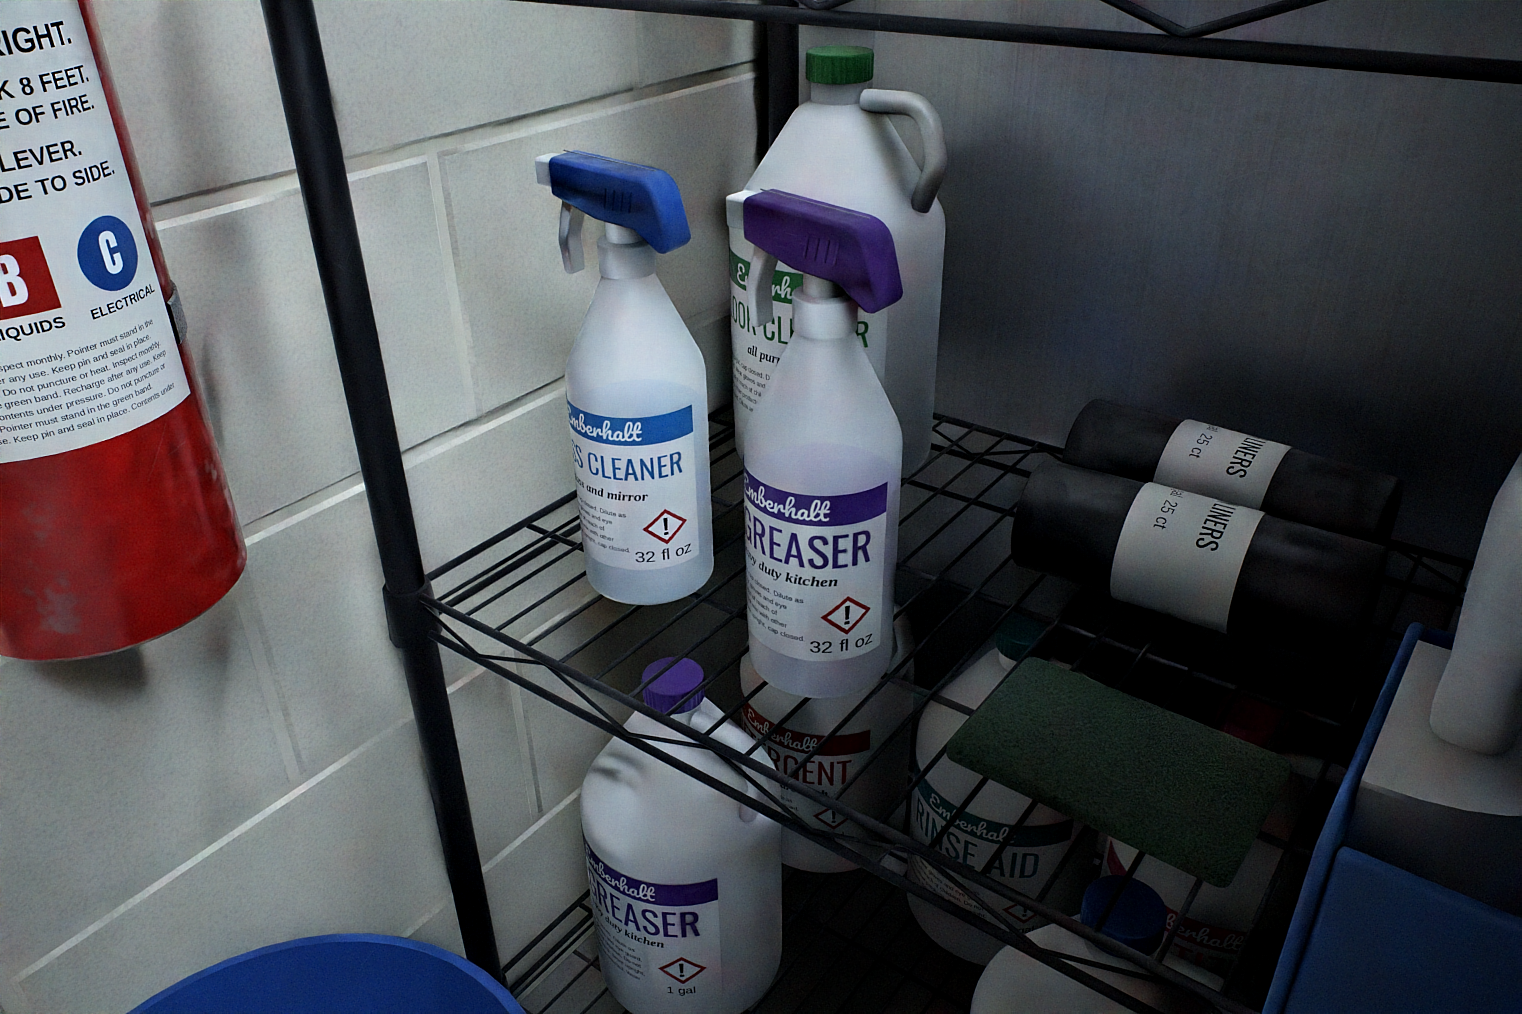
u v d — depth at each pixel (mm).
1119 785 577
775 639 639
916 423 854
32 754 654
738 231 800
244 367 690
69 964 712
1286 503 725
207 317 662
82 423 483
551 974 1156
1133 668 673
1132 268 865
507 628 949
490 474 882
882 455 585
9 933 674
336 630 805
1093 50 816
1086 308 901
